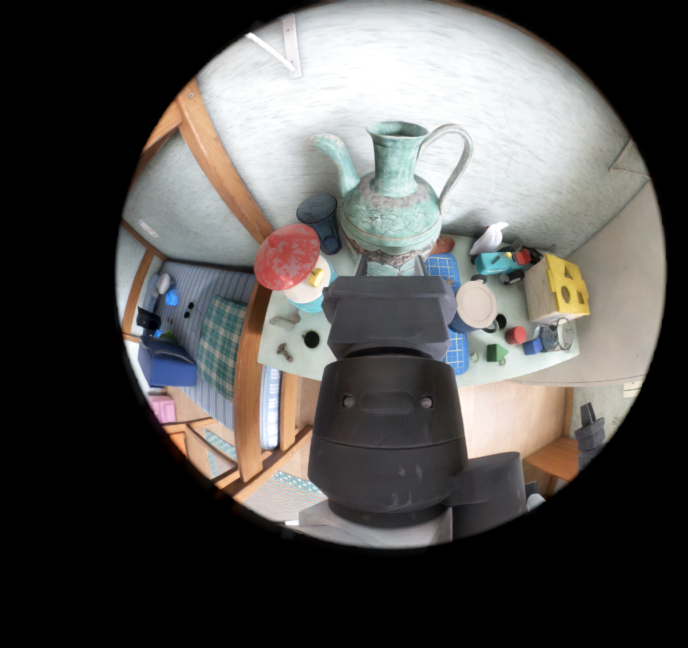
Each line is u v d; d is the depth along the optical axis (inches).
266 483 14.58
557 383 16.30
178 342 17.82
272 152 9.90
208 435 16.77
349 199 8.41
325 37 3.00
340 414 2.10
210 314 19.16
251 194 13.60
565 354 11.94
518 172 10.35
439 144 9.86
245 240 21.46
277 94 5.76
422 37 3.29
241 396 11.38
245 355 13.81
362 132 9.38
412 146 5.71
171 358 11.24
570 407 24.90
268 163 10.77
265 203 15.05
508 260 13.94
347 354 3.80
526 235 17.11
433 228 8.82
